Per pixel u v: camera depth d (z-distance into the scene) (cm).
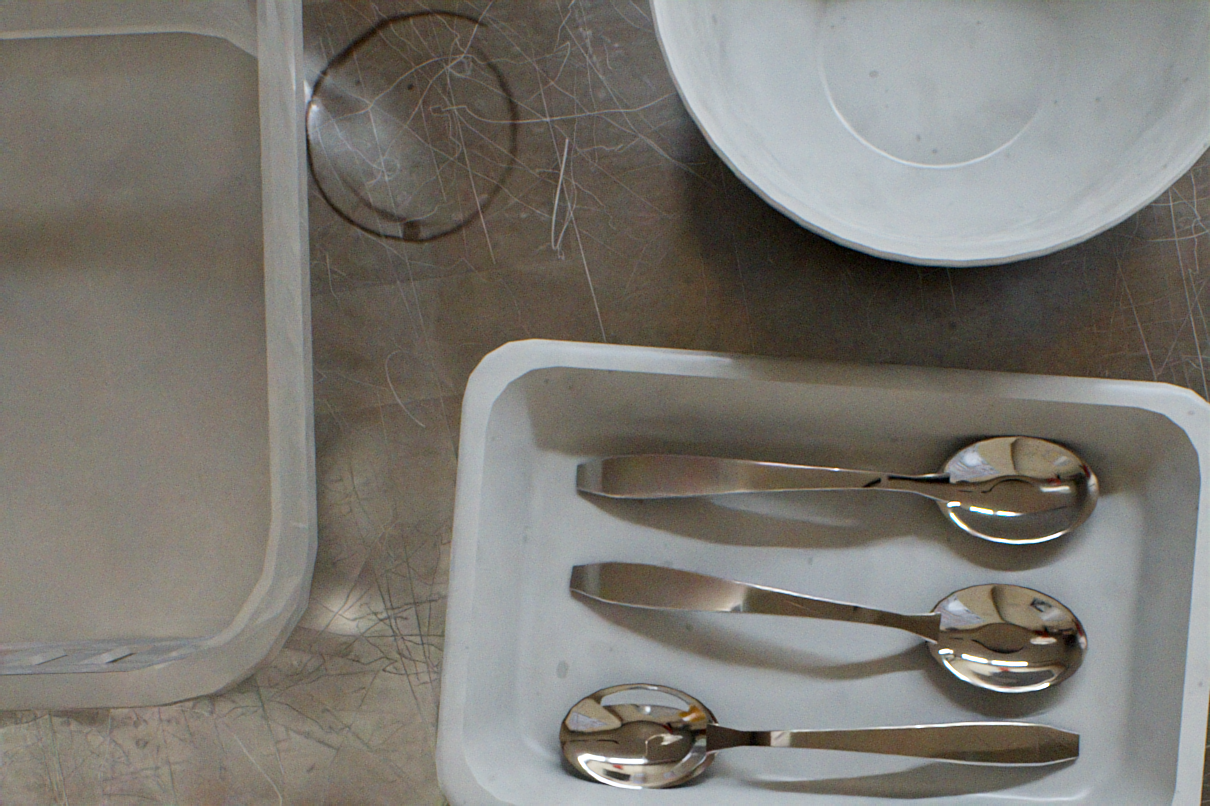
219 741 49.0
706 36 44.3
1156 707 46.6
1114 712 47.7
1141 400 45.6
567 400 47.3
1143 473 47.1
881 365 46.0
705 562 48.1
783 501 48.0
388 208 48.6
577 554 48.2
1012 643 47.7
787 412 47.1
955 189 47.2
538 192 48.5
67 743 49.1
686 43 42.8
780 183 42.9
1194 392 45.8
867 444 47.8
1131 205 41.7
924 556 47.9
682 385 46.4
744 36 46.3
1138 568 47.5
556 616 48.2
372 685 48.8
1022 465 47.5
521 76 48.5
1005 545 47.8
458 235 48.6
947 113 47.8
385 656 48.8
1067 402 45.7
